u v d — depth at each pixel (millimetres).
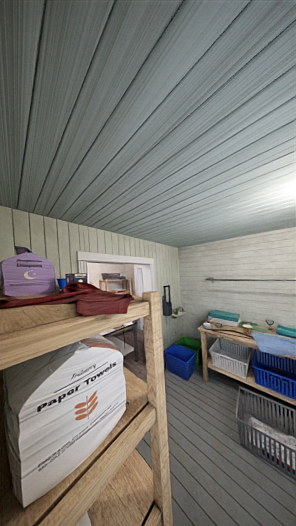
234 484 860
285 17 244
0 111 367
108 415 313
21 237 908
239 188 747
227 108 378
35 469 219
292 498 801
